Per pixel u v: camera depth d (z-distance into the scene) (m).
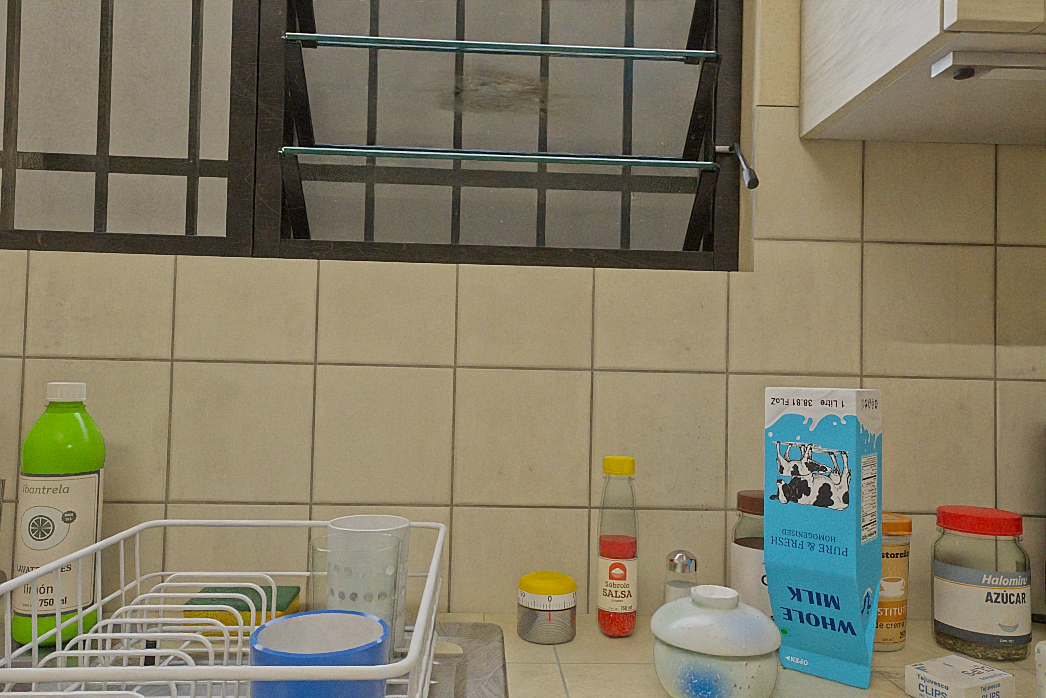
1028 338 0.904
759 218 0.894
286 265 0.865
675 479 0.878
